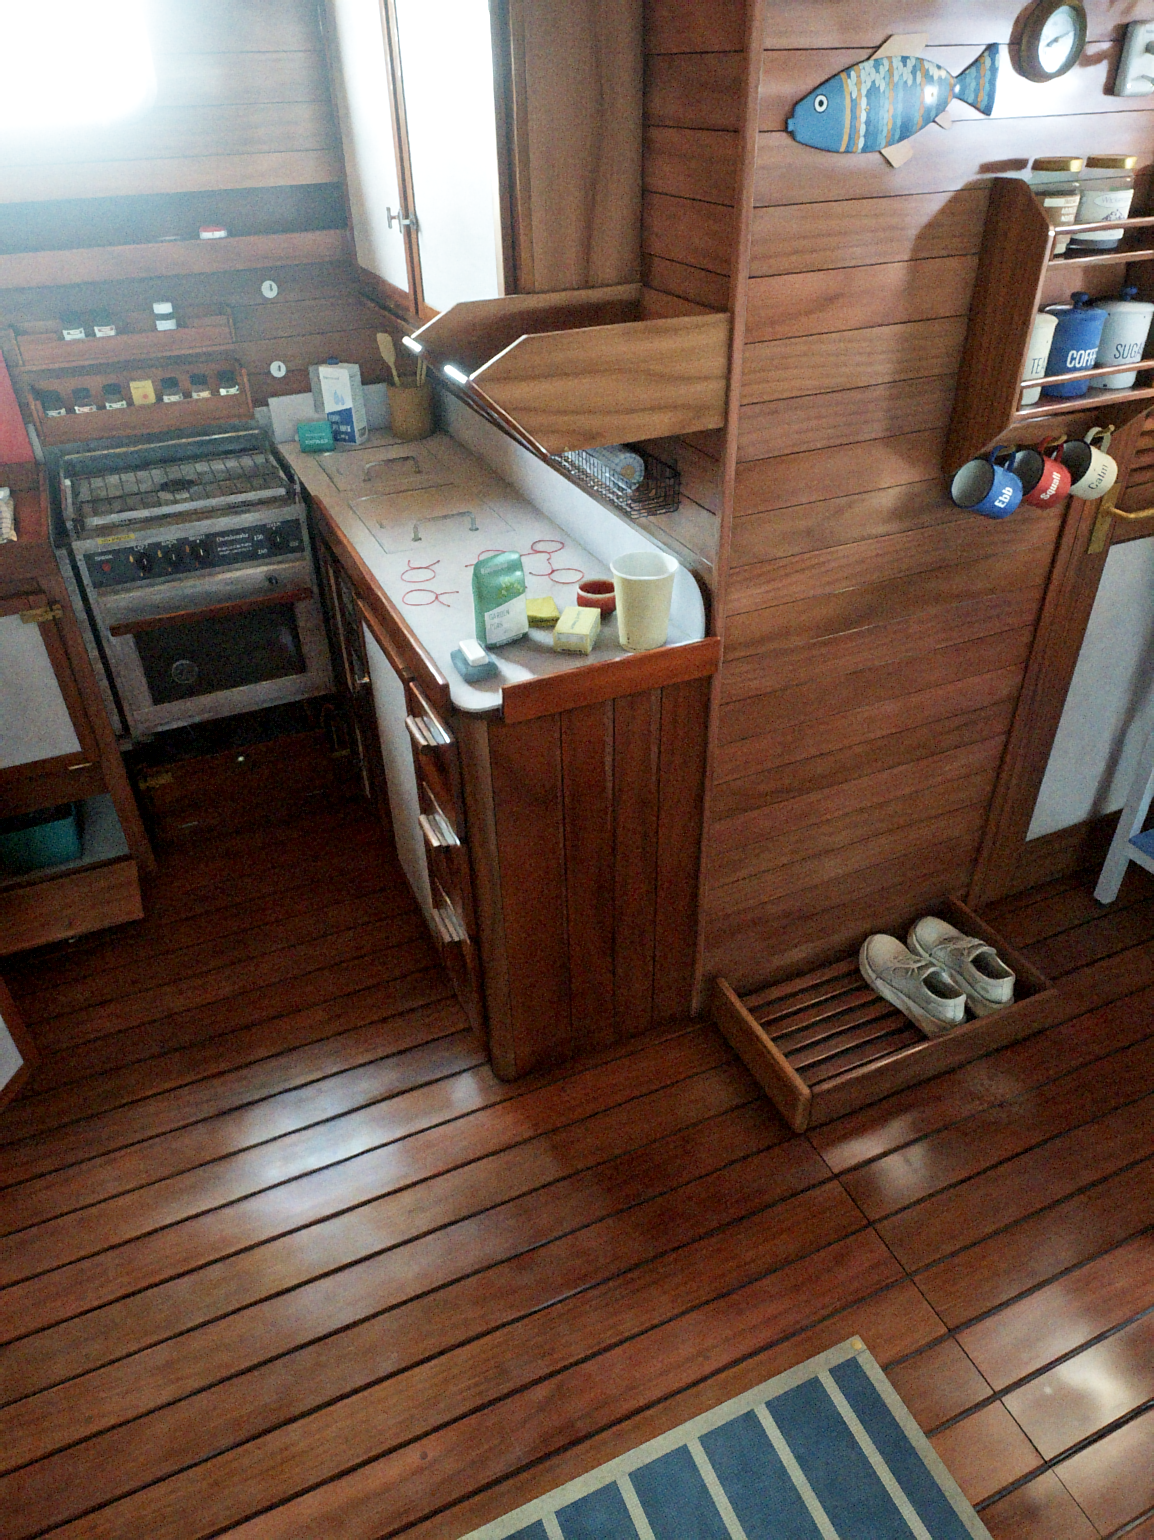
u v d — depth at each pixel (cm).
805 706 194.6
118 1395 167.2
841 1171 197.7
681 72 145.2
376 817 274.6
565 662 176.0
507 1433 161.2
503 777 174.1
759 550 171.2
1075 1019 227.2
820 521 173.3
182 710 253.6
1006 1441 158.6
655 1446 158.8
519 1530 150.2
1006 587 200.3
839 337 156.6
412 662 178.9
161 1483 156.6
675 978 221.5
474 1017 210.6
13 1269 185.3
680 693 180.6
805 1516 150.8
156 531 232.0
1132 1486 153.3
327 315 273.2
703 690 182.4
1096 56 149.9
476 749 169.3
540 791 179.1
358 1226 190.7
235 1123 209.9
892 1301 176.8
